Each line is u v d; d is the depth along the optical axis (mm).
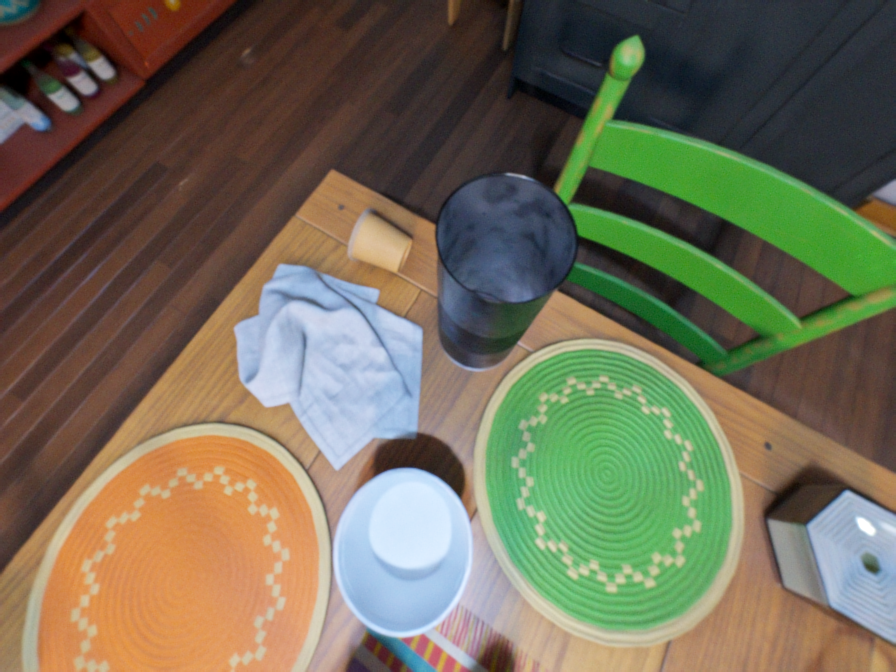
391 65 1614
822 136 1095
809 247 412
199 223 1341
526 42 1326
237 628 327
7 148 1316
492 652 329
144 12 1346
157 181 1399
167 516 356
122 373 1159
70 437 1095
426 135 1488
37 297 1239
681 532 357
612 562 348
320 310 391
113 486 365
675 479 373
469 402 401
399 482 358
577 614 334
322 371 398
